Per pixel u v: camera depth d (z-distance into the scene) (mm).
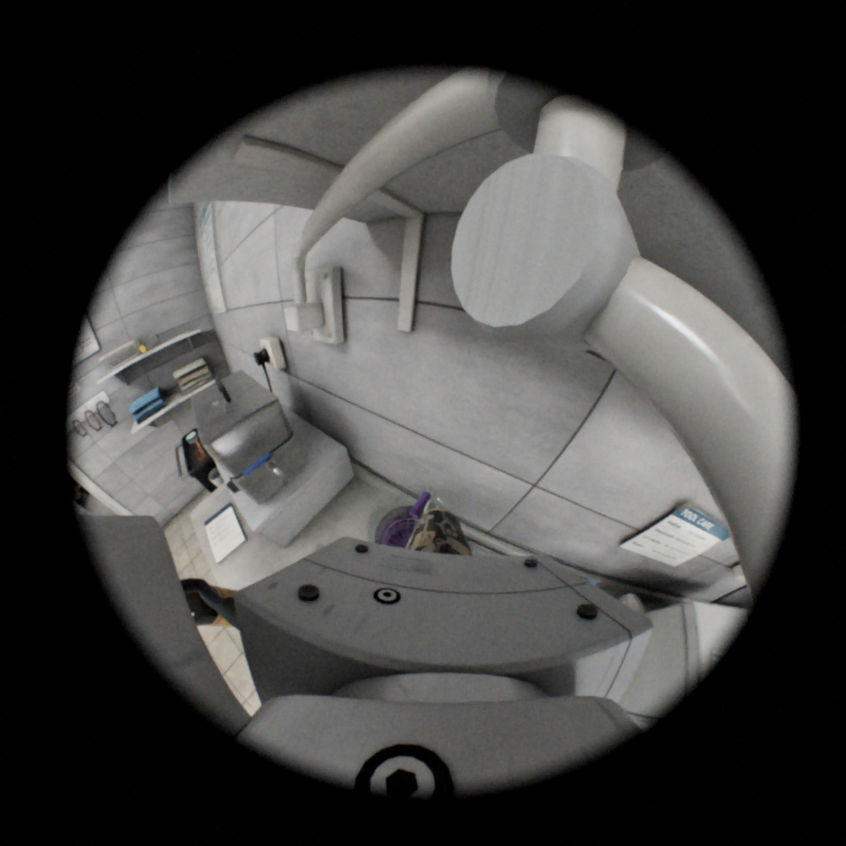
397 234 148
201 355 766
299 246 114
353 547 73
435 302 183
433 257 153
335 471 432
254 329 422
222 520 308
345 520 417
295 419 489
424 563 68
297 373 412
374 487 496
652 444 138
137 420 370
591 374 147
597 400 156
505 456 256
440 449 312
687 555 141
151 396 434
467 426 260
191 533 715
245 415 212
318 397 418
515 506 304
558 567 61
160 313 380
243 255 260
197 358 745
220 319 597
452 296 171
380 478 473
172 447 702
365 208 108
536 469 242
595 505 220
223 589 125
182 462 796
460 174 58
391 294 197
